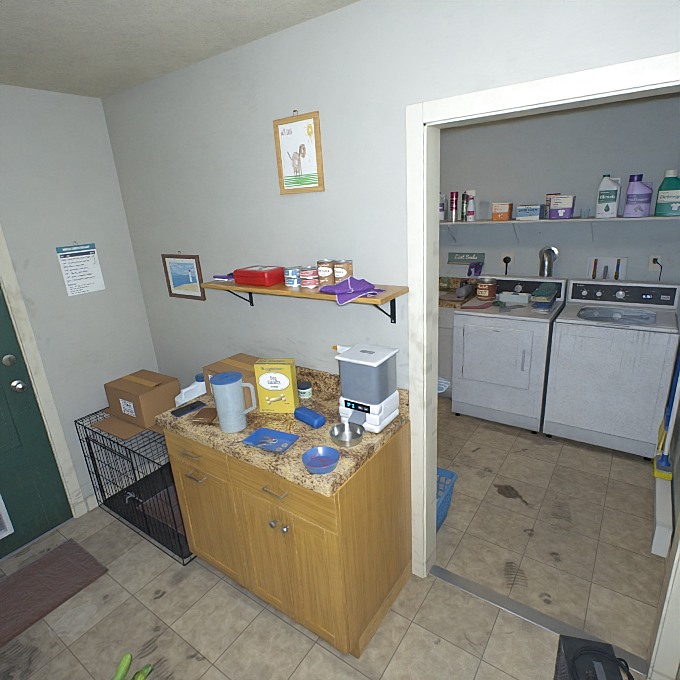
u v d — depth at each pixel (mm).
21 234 2256
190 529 2140
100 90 2325
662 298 2989
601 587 1989
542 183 3429
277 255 2045
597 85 1165
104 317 2665
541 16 1202
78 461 2651
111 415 2784
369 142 1608
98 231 2569
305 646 1813
